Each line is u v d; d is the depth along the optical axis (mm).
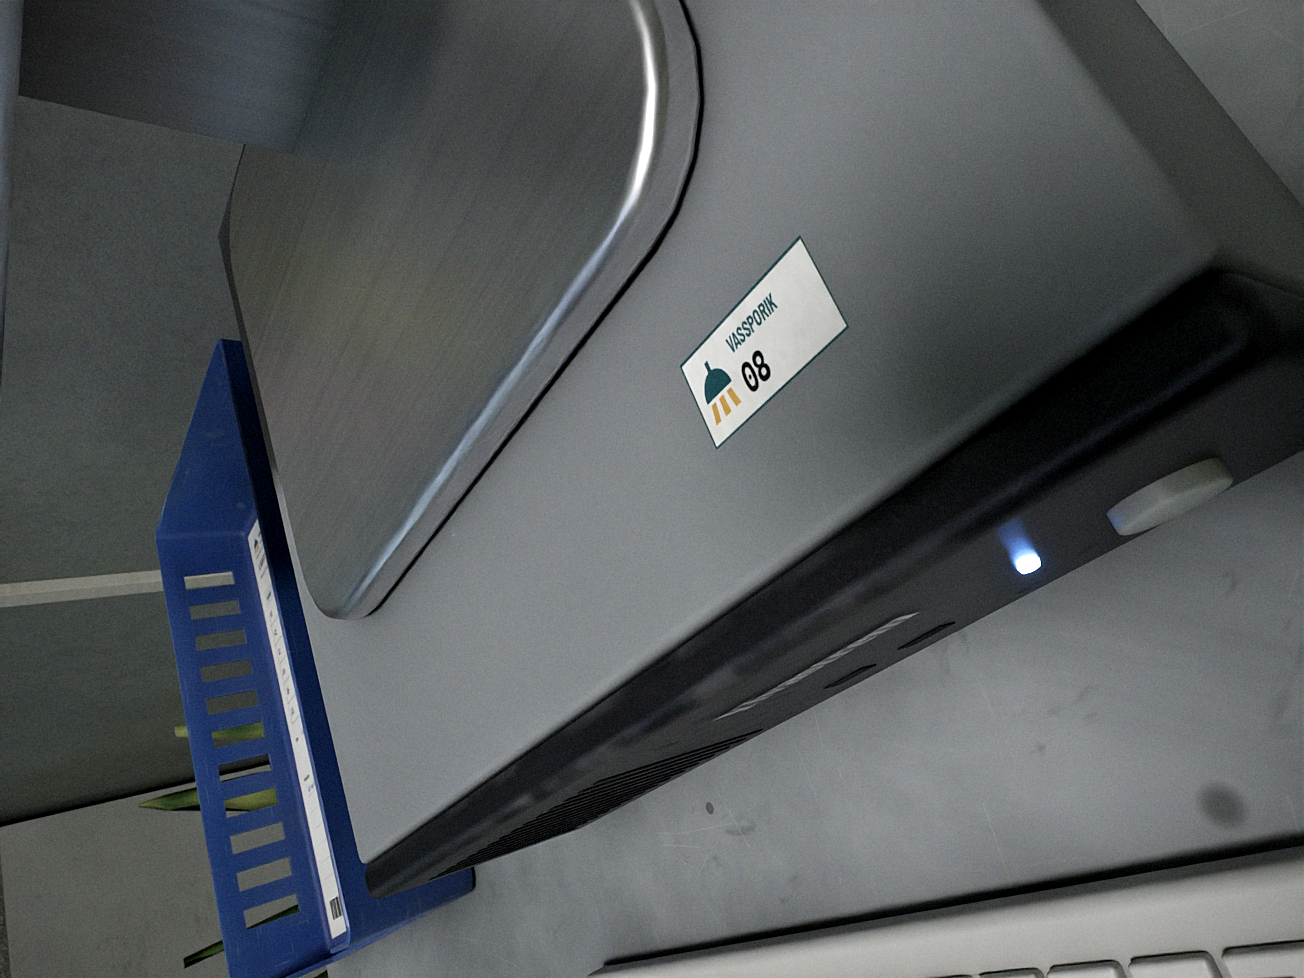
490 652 220
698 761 267
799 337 138
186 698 612
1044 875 209
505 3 178
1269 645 172
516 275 180
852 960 235
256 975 554
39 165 436
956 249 118
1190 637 182
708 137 152
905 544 126
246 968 554
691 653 163
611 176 154
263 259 305
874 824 246
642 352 169
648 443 169
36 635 856
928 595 148
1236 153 143
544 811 233
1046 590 205
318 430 271
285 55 248
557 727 201
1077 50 107
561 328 174
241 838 1458
